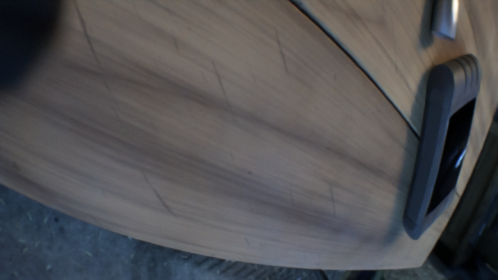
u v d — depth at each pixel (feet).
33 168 0.416
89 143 0.455
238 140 0.581
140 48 0.434
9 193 2.528
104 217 0.522
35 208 2.774
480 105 1.140
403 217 1.065
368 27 0.600
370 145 0.767
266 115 0.584
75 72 0.398
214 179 0.595
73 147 0.443
